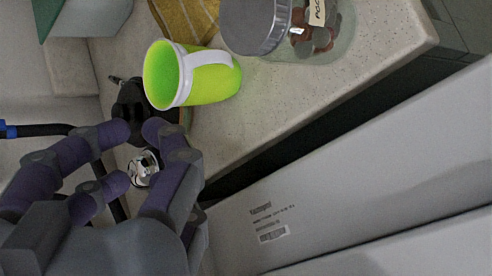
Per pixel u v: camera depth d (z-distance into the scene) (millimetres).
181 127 285
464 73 328
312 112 465
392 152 379
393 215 383
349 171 414
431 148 352
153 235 175
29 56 799
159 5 646
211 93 500
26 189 215
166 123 294
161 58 498
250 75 525
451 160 341
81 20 688
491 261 303
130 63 744
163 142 270
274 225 495
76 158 265
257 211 514
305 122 494
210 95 502
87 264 159
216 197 919
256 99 521
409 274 352
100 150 289
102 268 162
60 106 799
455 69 566
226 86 512
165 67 497
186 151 250
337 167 424
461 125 333
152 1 660
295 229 472
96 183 307
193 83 473
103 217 765
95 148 283
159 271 169
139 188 683
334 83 436
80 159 268
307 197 456
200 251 250
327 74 441
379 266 373
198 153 248
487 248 305
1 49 769
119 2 695
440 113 344
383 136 384
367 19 402
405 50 378
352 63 418
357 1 408
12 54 779
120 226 178
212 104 585
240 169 714
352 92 442
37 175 229
